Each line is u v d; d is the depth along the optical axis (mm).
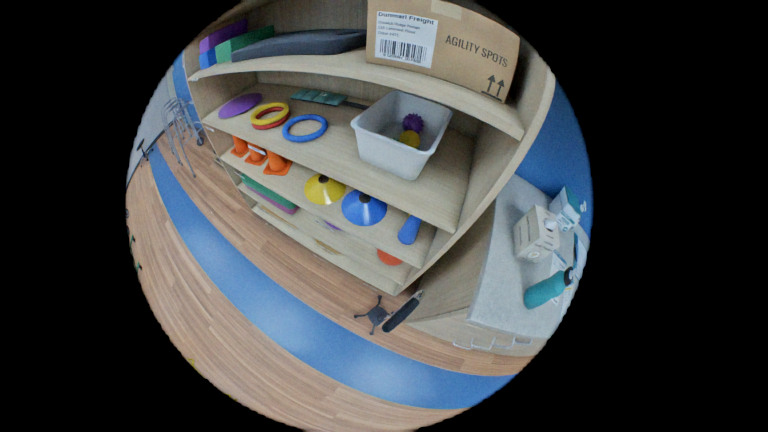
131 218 1392
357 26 543
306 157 580
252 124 673
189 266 1237
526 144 212
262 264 1327
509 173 263
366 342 1051
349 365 955
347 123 687
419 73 288
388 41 260
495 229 515
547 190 596
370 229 776
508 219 535
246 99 833
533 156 559
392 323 467
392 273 962
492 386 676
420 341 1043
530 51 144
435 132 644
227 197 1670
